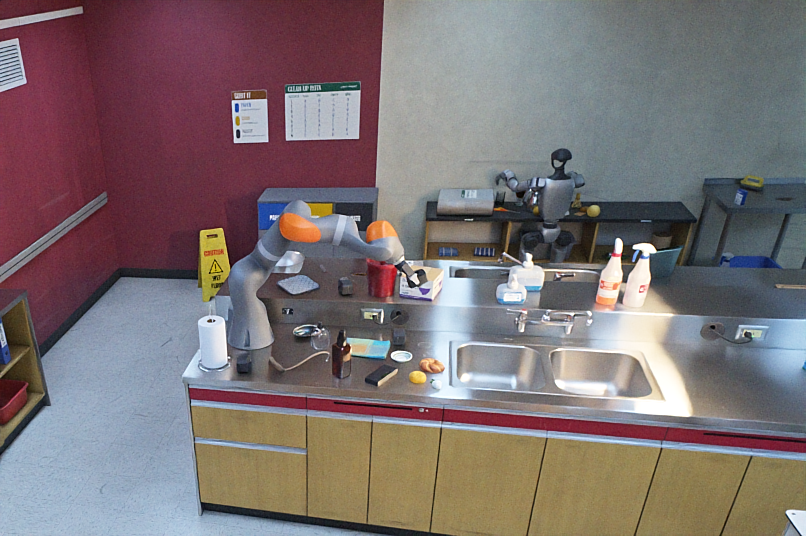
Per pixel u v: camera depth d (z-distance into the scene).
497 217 5.403
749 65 4.833
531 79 5.242
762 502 2.932
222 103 5.978
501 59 5.233
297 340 3.658
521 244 5.301
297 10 5.458
